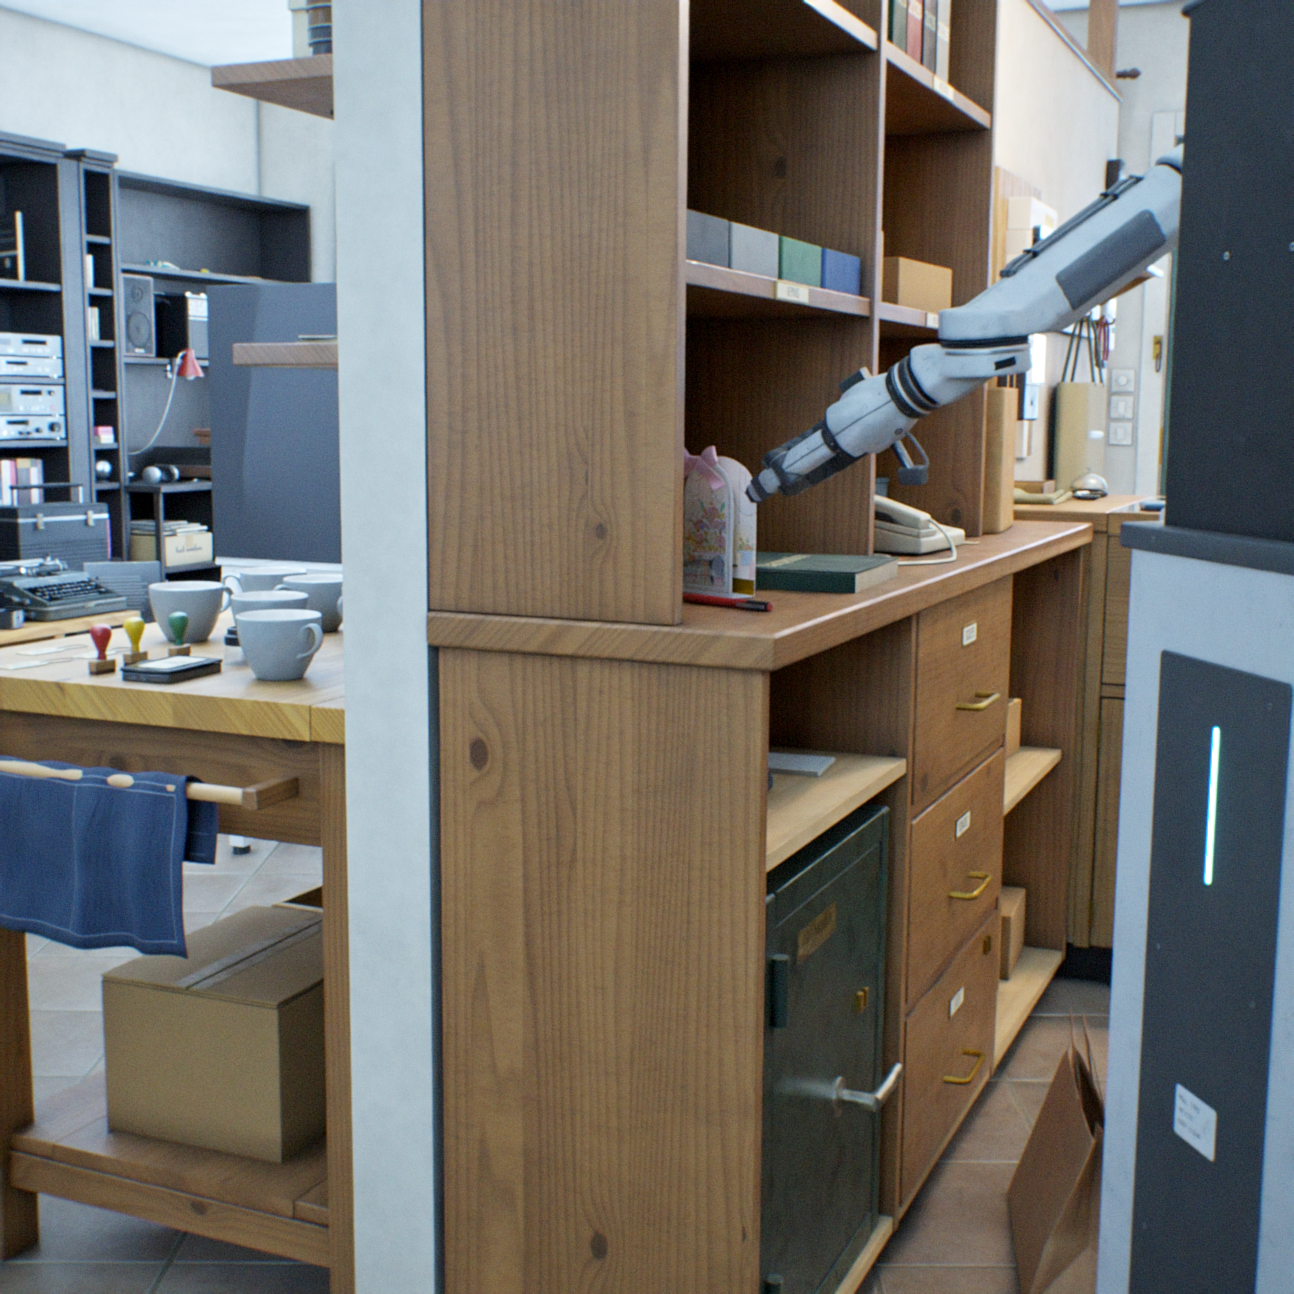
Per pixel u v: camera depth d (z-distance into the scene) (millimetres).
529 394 1603
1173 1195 1071
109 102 6936
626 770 1610
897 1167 2114
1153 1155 1095
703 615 1656
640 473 1566
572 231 1563
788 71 2103
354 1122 1797
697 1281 1649
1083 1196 2082
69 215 6369
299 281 7792
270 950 2244
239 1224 2012
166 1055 2124
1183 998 1053
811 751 2073
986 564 2290
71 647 2237
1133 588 1108
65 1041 2921
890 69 2158
